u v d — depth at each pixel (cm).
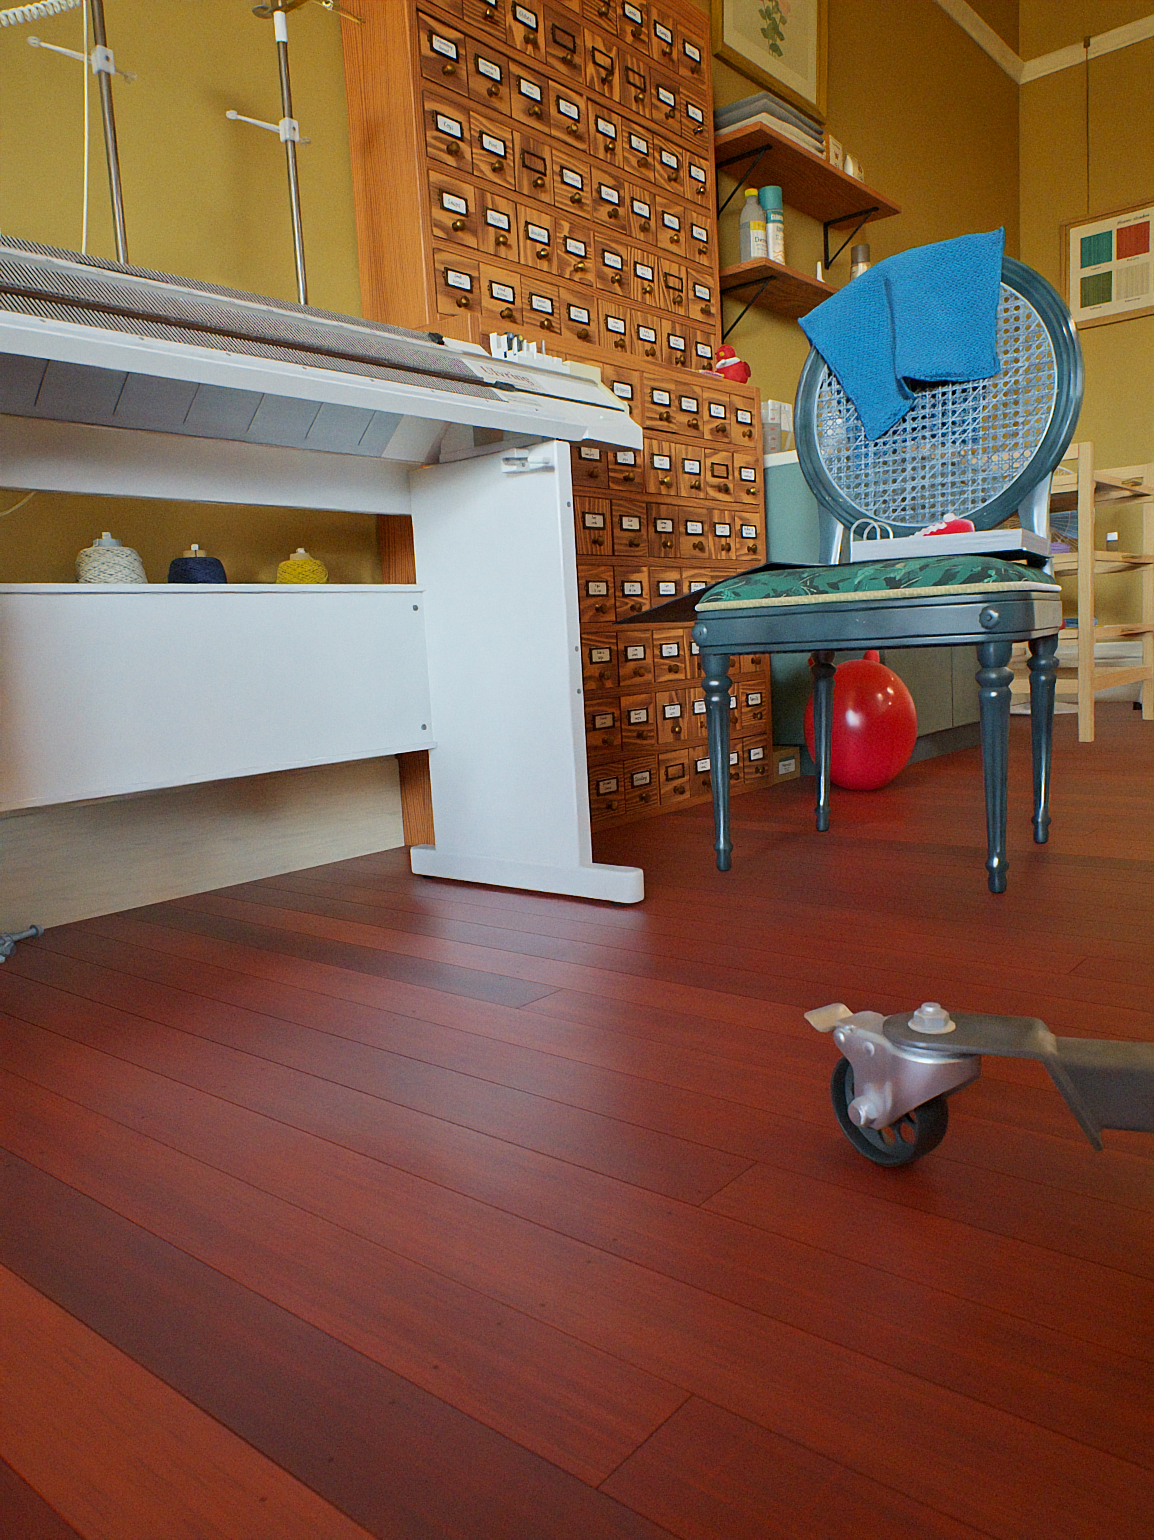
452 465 166.3
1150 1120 68.1
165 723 141.5
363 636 165.2
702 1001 114.0
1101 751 297.9
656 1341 59.7
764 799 246.4
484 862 171.9
